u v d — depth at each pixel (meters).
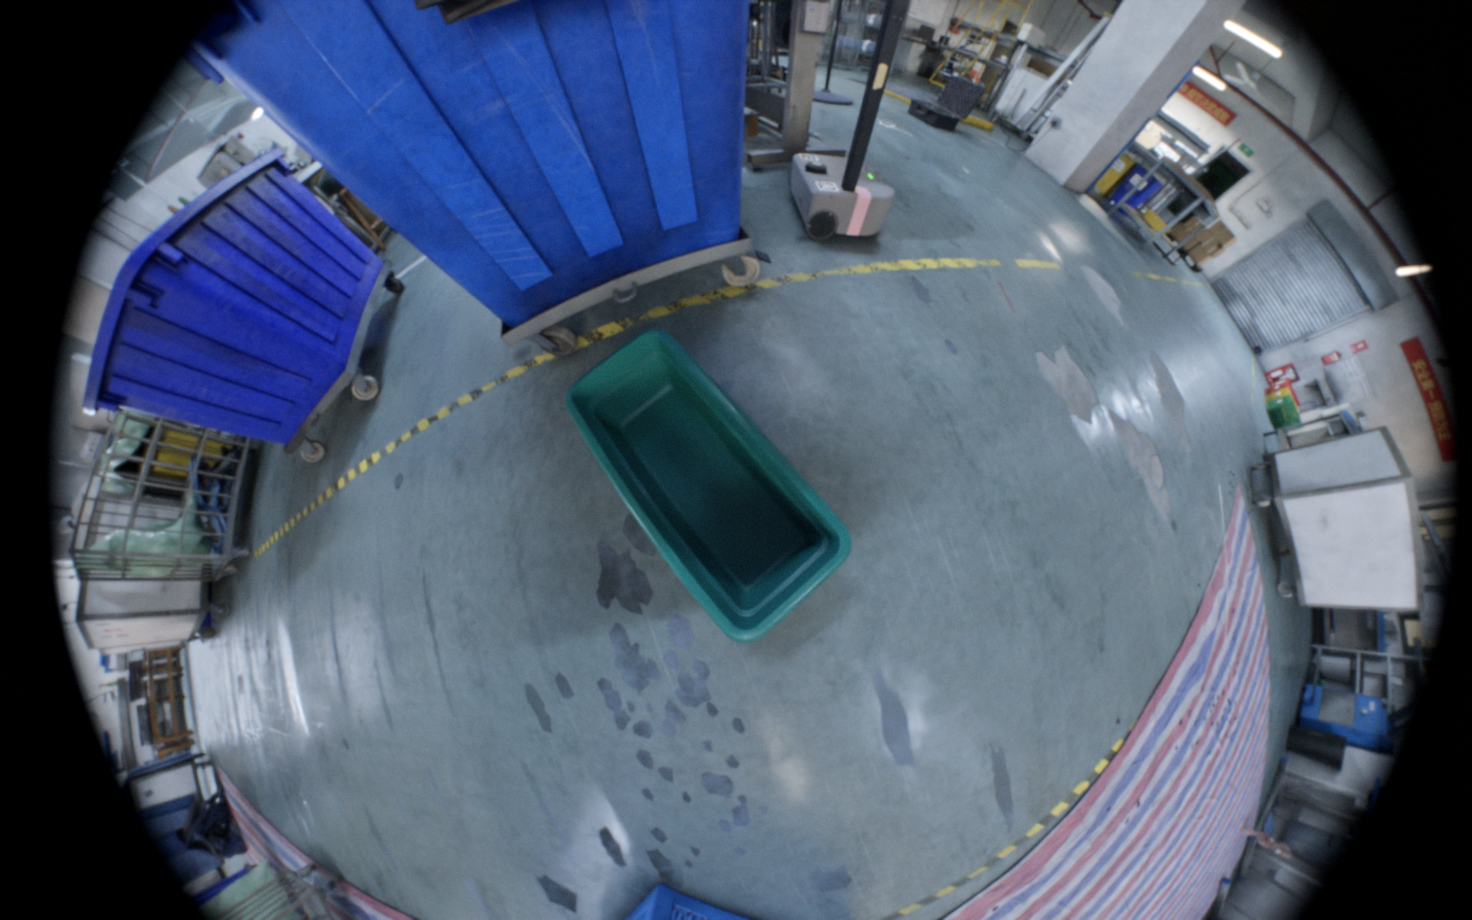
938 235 0.765
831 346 0.604
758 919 0.247
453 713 0.366
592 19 0.096
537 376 0.588
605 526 0.498
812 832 0.329
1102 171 1.108
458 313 0.675
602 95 0.176
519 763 0.350
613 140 0.234
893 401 0.569
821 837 0.324
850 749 0.385
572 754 0.369
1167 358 0.707
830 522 0.338
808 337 0.610
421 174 0.140
